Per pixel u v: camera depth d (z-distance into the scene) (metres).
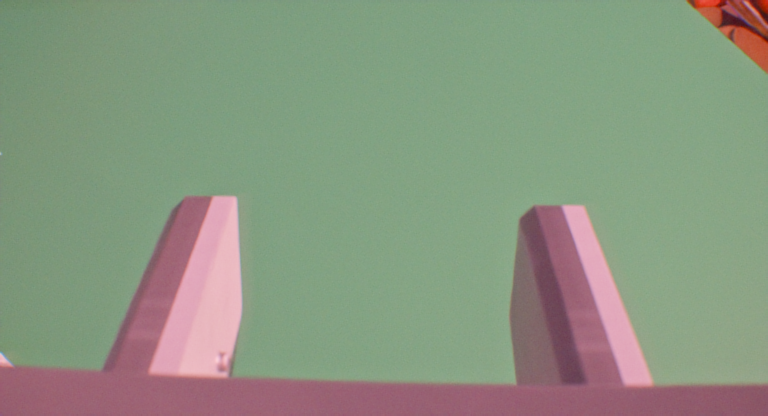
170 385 0.090
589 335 0.119
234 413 0.087
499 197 0.410
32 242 0.366
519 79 0.446
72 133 0.395
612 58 0.463
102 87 0.409
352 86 0.429
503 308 0.382
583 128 0.437
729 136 0.449
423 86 0.435
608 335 0.119
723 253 0.412
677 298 0.397
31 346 0.344
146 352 0.113
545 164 0.423
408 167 0.411
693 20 0.487
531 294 0.138
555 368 0.117
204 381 0.090
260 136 0.408
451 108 0.431
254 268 0.375
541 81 0.448
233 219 0.151
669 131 0.444
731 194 0.430
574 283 0.130
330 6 0.453
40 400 0.087
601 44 0.467
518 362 0.148
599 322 0.122
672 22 0.484
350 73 0.433
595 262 0.136
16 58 0.411
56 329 0.349
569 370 0.114
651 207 0.419
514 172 0.418
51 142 0.391
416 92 0.433
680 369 0.379
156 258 0.135
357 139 0.415
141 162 0.393
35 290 0.356
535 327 0.133
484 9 0.467
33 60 0.412
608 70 0.458
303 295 0.372
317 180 0.401
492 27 0.461
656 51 0.471
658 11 0.486
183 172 0.393
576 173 0.423
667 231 0.414
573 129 0.436
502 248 0.397
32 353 0.343
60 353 0.345
